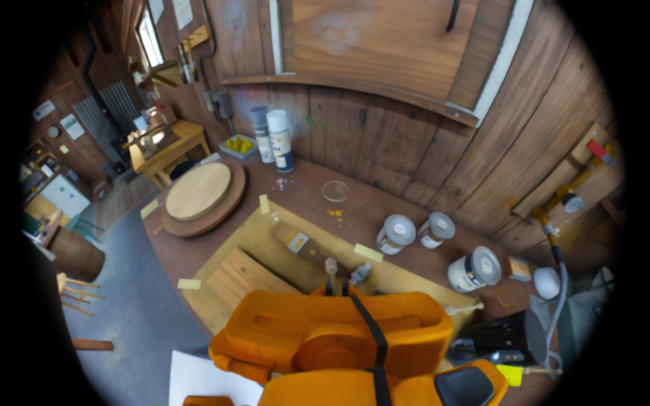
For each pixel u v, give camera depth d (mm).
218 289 267
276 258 345
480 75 181
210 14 311
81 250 560
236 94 559
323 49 290
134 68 1003
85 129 1064
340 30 242
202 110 806
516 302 216
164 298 797
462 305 250
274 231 380
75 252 488
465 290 256
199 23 351
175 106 1041
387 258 348
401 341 69
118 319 539
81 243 582
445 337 66
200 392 179
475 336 165
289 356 73
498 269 212
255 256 344
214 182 430
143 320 625
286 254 353
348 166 531
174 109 1105
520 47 98
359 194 489
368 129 402
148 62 810
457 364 145
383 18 190
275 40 328
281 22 290
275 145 467
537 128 151
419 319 96
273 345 77
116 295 660
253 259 339
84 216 1118
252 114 445
